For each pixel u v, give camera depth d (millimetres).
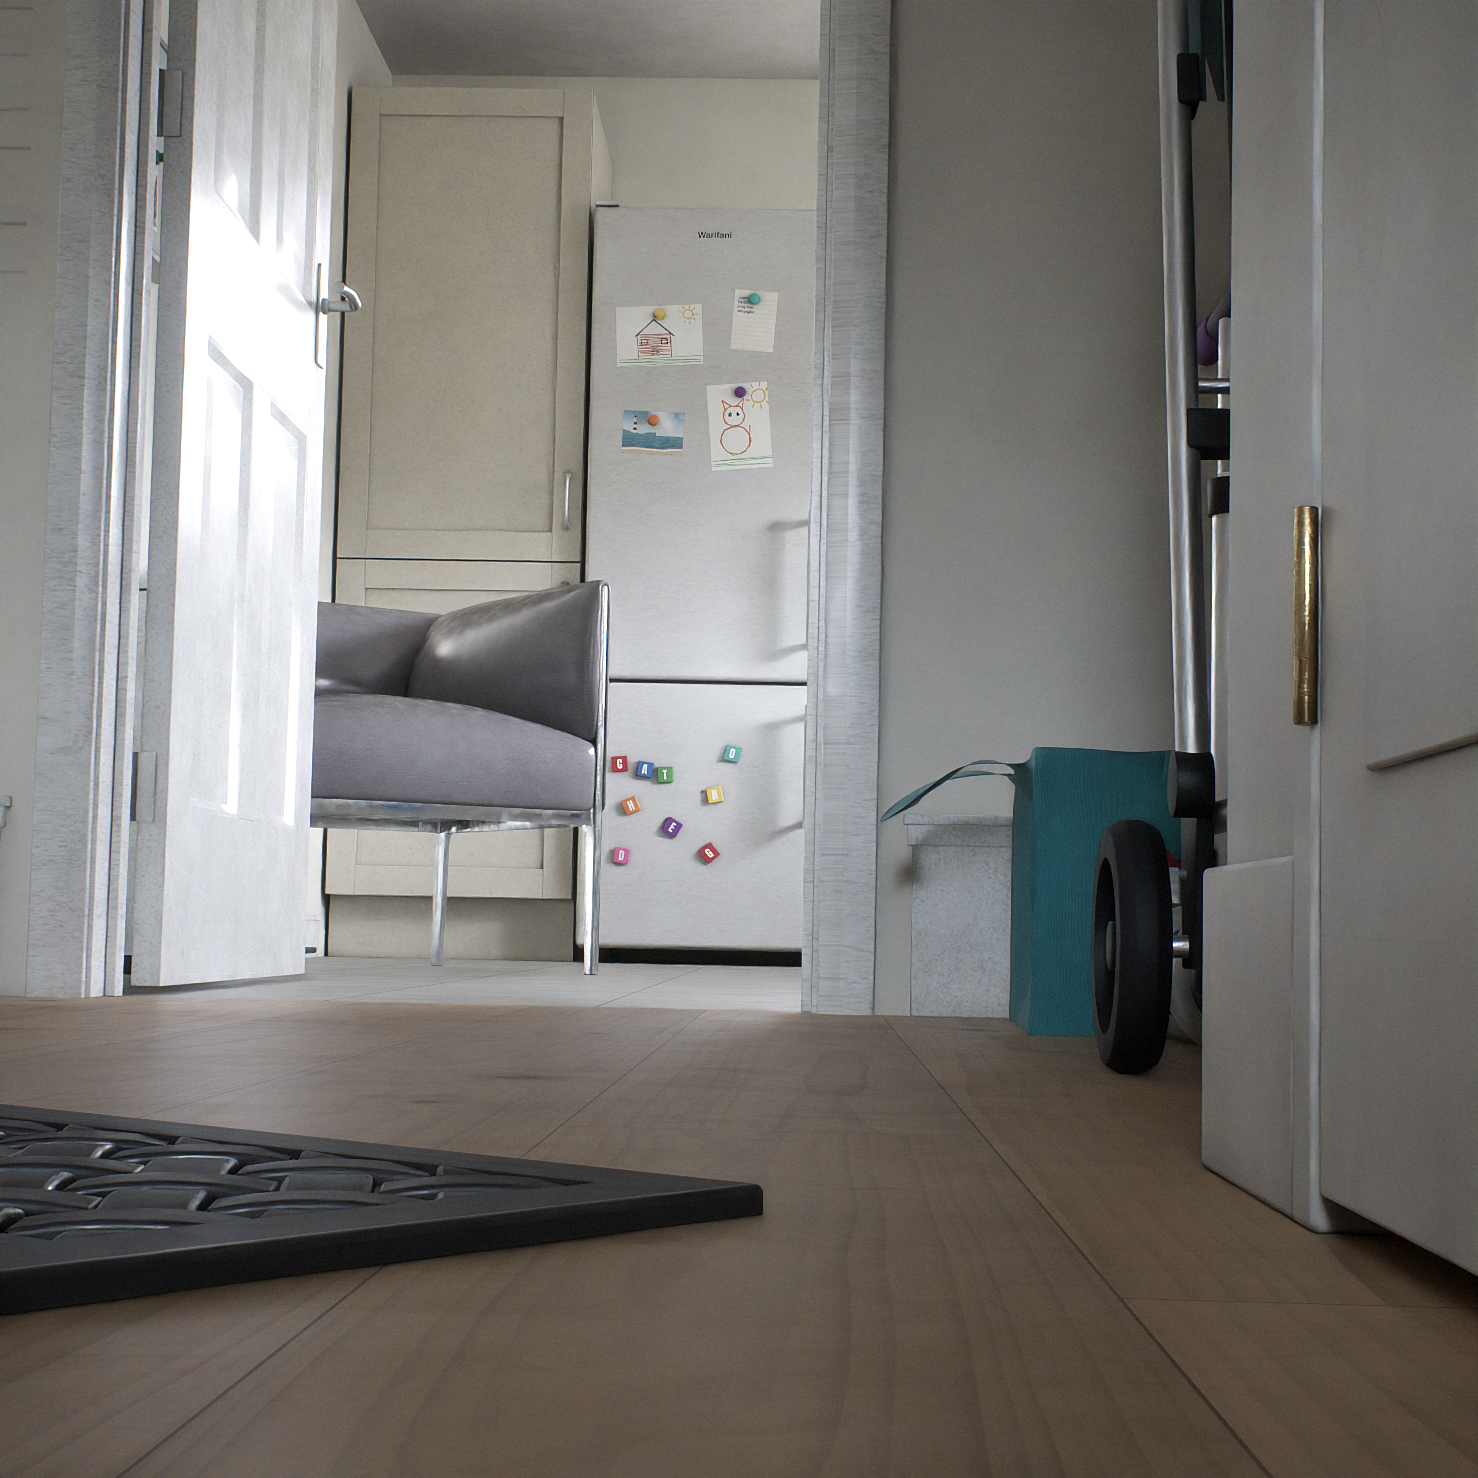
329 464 5765
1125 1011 1526
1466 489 576
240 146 3065
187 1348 508
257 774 3239
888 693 2620
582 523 5822
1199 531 1608
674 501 5766
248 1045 1709
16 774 2641
